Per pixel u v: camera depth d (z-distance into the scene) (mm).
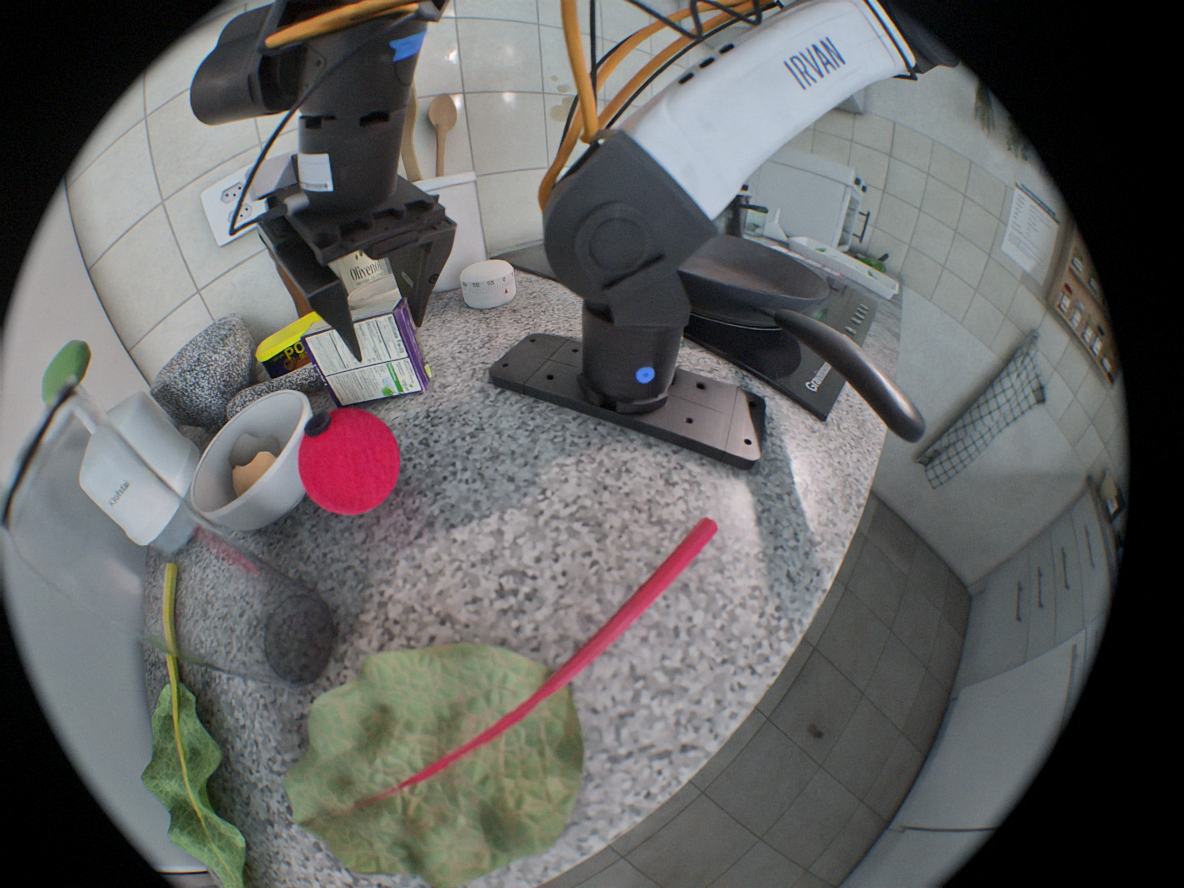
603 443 202
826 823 386
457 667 112
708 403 206
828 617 856
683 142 86
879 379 119
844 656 754
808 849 340
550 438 207
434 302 367
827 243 617
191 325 246
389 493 172
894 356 281
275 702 102
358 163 97
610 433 207
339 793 75
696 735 100
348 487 143
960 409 636
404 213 135
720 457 184
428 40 179
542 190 134
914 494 947
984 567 627
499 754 95
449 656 115
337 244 117
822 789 480
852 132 439
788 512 162
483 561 157
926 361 706
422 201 141
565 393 217
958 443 651
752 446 180
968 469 664
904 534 989
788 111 67
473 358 272
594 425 212
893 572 897
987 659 363
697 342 270
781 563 144
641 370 179
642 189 103
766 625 125
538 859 68
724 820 506
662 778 90
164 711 67
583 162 128
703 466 187
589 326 176
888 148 375
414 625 136
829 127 492
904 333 742
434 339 302
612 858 474
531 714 105
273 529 170
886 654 707
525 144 394
